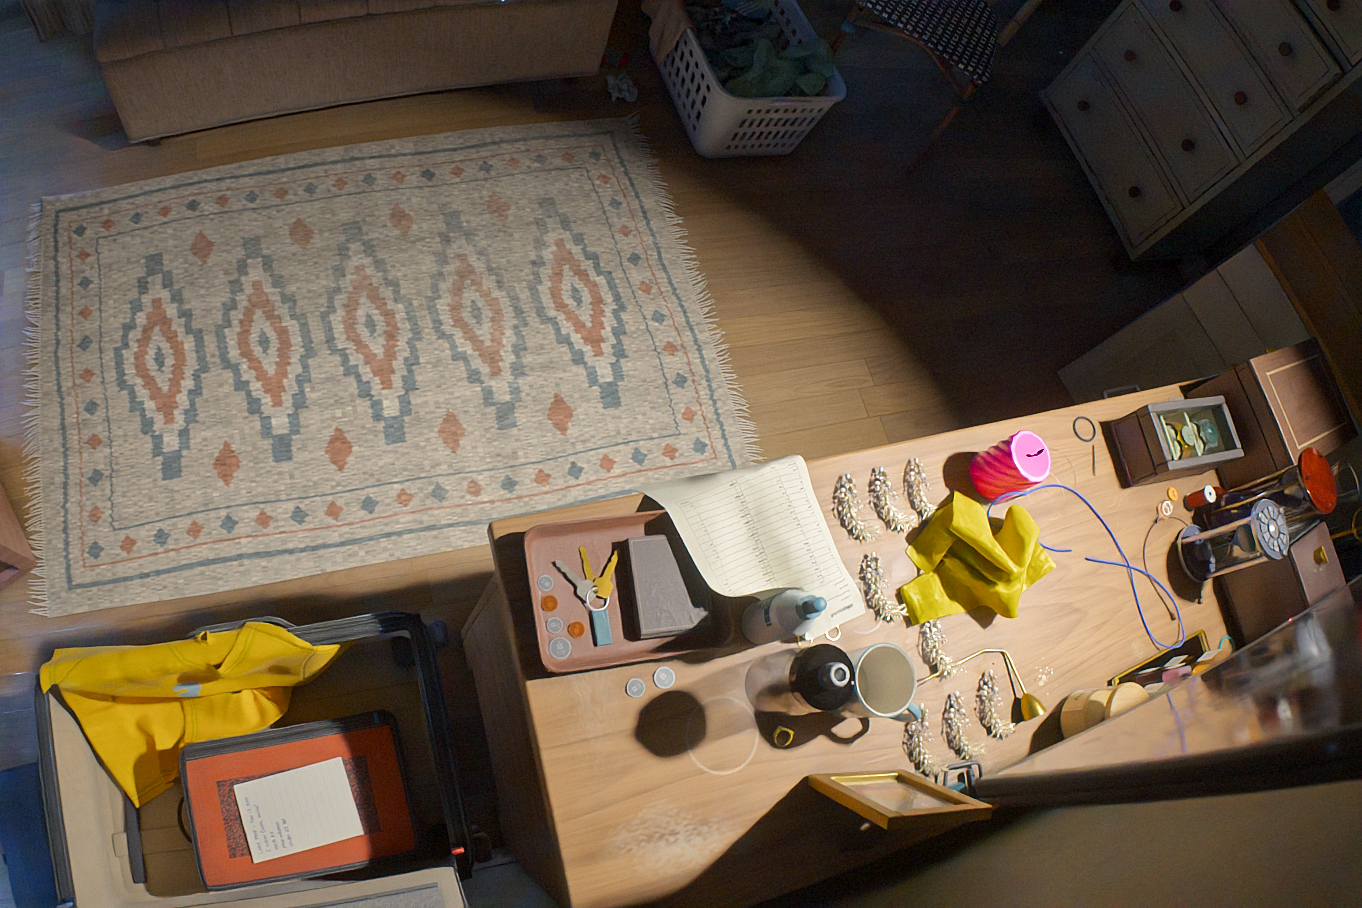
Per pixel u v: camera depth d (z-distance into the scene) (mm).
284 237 1997
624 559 891
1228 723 343
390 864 1034
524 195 2074
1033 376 2006
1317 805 455
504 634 1064
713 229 2082
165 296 1928
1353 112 1281
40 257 1954
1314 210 1343
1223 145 1620
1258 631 853
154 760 1061
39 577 1696
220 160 2077
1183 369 1598
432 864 996
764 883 784
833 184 2170
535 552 888
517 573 884
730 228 2087
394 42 1879
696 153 2168
